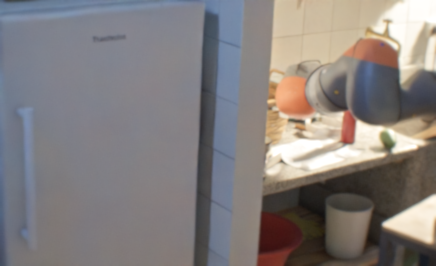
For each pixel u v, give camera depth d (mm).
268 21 2151
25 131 1831
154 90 2073
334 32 3291
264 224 2955
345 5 3288
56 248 2022
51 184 1968
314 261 2898
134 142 2078
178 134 2151
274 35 3112
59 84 1914
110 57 1975
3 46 1808
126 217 2122
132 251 2162
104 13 1935
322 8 3220
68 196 2005
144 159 2109
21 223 1946
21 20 1818
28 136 1833
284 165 2606
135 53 2013
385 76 2048
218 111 2238
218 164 2270
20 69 1846
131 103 2043
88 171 2020
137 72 2030
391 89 2054
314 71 2301
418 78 2141
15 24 1811
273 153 2601
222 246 2306
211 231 2341
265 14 2139
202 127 2310
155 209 2170
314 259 2913
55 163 1960
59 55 1895
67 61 1911
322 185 3295
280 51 3149
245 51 2132
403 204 2939
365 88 2049
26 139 1835
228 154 2226
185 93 2131
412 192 2915
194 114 2165
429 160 2897
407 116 2095
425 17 3597
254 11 2115
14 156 1892
